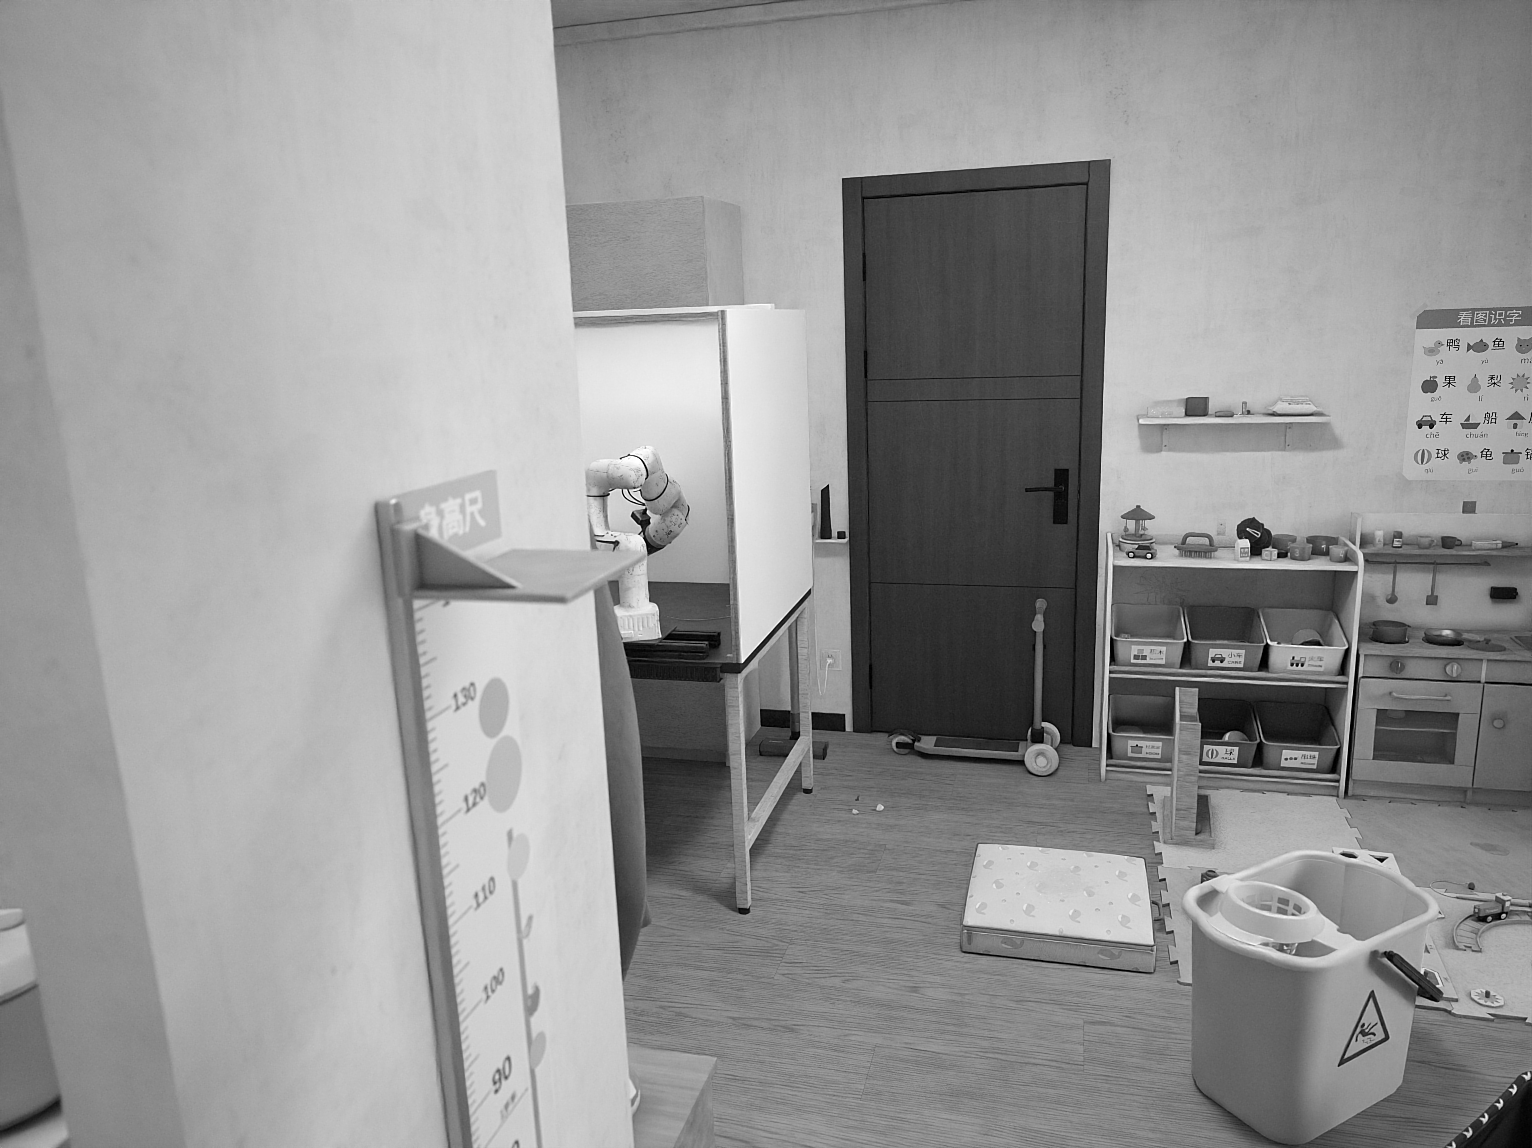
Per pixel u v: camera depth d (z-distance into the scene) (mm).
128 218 662
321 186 829
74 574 642
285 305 795
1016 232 3897
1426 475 3726
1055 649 4192
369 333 890
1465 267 3562
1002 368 4013
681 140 4134
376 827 915
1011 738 4317
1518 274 3528
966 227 3937
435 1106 1013
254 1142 786
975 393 4058
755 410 3016
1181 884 3187
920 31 3832
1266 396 3802
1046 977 2784
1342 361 3717
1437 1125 2239
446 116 989
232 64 740
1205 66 3629
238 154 747
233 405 748
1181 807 3390
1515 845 3342
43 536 642
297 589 815
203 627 728
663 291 3816
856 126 3959
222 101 732
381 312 904
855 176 3998
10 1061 1286
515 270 1116
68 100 621
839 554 4334
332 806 860
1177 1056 2473
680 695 4149
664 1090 1770
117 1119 738
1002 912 2916
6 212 598
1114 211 3798
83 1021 725
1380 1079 2278
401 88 923
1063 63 3737
